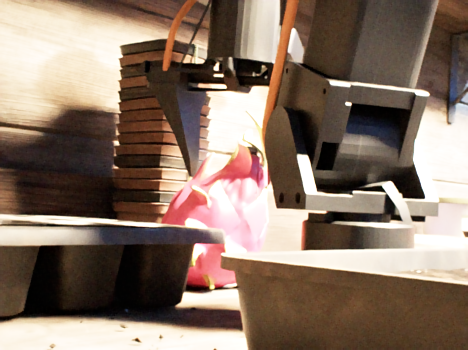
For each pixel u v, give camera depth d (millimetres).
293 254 233
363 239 351
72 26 698
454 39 1253
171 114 568
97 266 391
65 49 692
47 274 391
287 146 375
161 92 564
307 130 375
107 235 377
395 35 361
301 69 386
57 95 686
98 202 681
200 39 822
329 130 363
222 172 561
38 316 385
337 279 174
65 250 378
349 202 359
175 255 428
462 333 157
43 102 675
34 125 668
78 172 704
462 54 1285
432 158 1211
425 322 163
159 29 778
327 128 362
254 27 540
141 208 634
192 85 586
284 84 406
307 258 238
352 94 361
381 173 383
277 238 870
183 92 572
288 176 371
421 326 164
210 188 537
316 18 385
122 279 431
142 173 635
